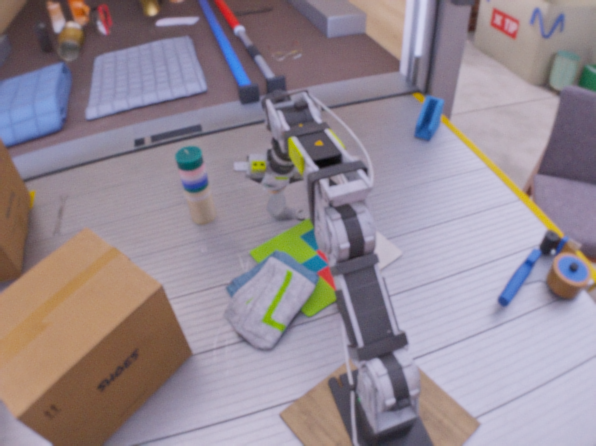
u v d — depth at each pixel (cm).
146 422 74.9
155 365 75.9
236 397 78.3
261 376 81.2
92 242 75.9
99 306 65.8
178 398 78.2
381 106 148.9
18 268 99.3
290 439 72.3
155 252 105.1
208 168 127.5
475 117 304.4
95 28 215.9
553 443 67.8
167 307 72.3
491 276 95.4
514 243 102.1
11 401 53.9
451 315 88.9
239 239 106.6
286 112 74.9
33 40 230.0
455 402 73.6
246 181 122.5
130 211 115.7
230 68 175.3
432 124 130.1
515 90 334.3
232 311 89.6
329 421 72.7
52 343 61.0
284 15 220.3
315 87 160.0
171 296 95.3
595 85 303.3
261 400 77.8
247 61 179.4
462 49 139.5
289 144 70.2
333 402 75.1
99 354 62.6
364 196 59.7
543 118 303.6
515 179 253.9
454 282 94.9
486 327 86.2
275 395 78.4
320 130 70.9
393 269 98.3
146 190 121.7
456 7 127.6
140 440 72.4
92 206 117.8
